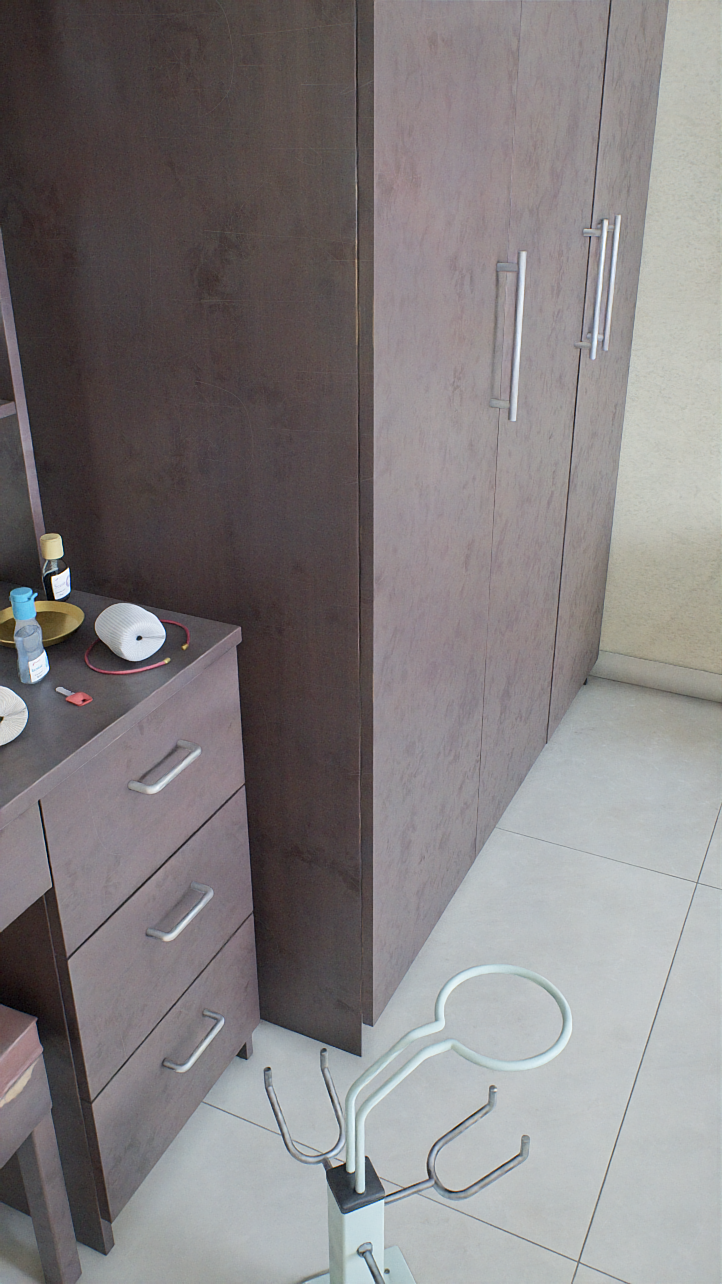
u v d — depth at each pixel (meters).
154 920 1.324
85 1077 1.257
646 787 2.366
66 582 1.421
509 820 2.260
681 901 2.032
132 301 1.309
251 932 1.581
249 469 1.335
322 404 1.253
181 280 1.267
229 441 1.331
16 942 1.201
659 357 2.419
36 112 1.259
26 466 1.386
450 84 1.245
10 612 1.373
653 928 1.966
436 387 1.388
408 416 1.323
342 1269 1.193
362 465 1.264
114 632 1.254
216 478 1.363
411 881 1.697
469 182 1.354
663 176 2.264
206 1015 1.489
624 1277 1.387
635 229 2.206
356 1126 1.108
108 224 1.279
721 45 2.123
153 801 1.269
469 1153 1.550
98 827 1.178
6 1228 1.451
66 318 1.363
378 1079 1.668
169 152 1.206
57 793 1.101
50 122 1.256
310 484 1.305
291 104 1.123
